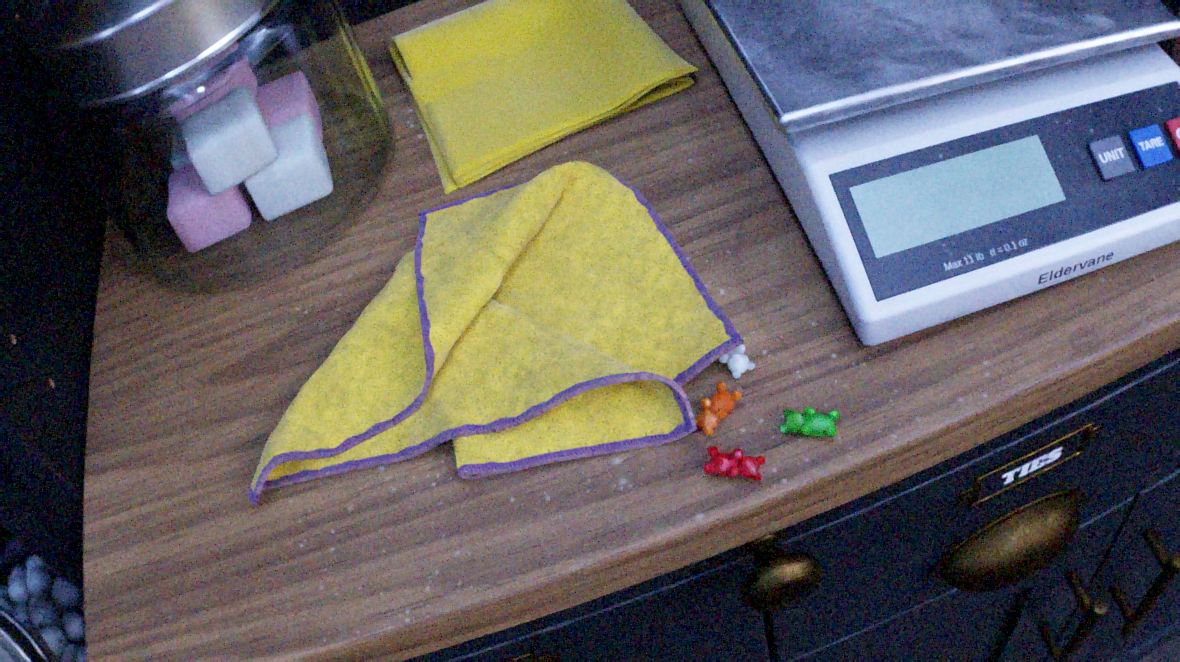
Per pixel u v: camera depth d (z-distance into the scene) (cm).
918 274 36.7
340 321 45.9
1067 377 36.7
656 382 38.4
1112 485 51.1
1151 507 57.3
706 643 47.4
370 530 38.3
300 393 42.0
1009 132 37.9
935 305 36.7
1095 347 36.7
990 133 37.9
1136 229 36.4
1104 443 46.1
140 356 47.4
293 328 46.2
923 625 56.8
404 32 61.1
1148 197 36.7
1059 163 37.4
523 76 54.3
